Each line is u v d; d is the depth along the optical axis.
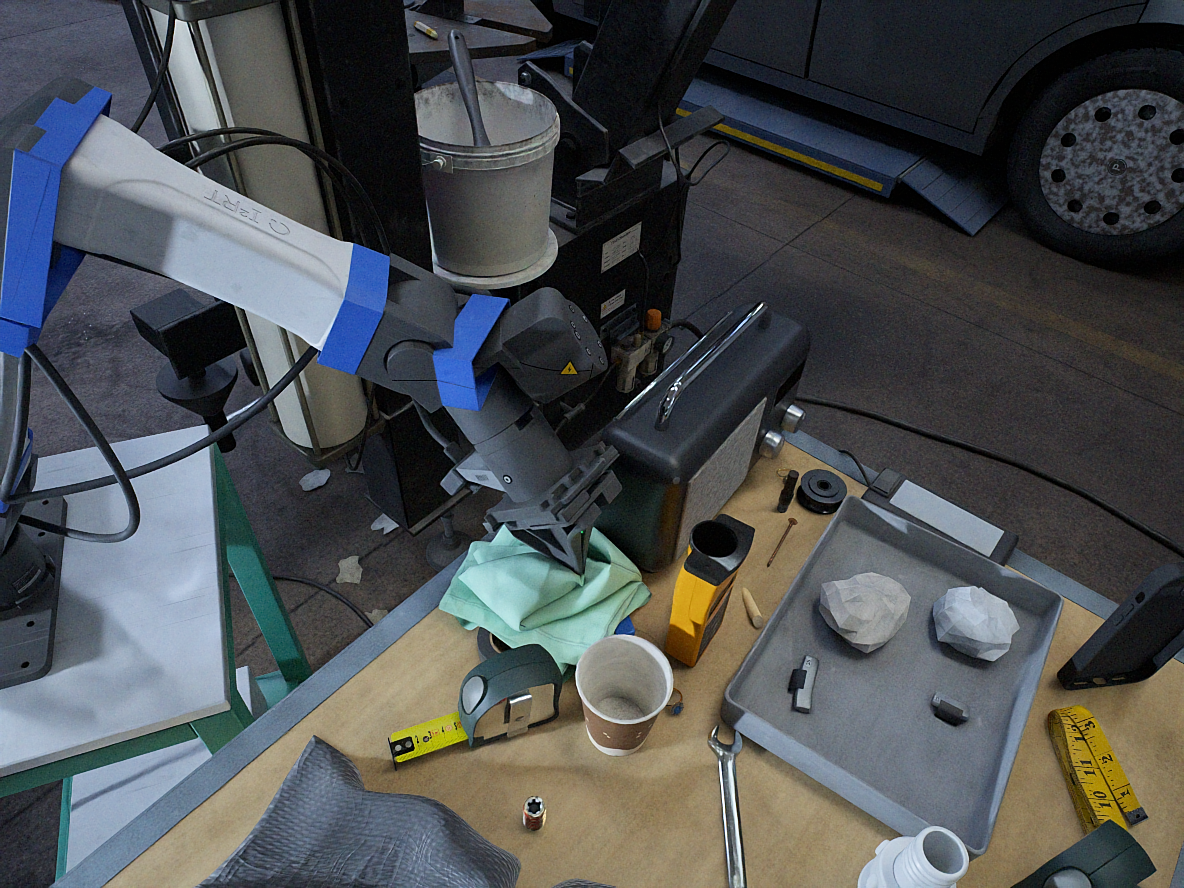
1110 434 1.943
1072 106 2.286
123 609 0.686
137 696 0.632
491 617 0.667
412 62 1.393
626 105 1.244
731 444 0.676
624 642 0.598
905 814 0.556
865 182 2.681
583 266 1.449
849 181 2.719
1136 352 2.181
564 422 1.612
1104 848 0.511
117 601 0.692
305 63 0.830
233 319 1.168
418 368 0.520
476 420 0.573
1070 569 1.648
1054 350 2.171
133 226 0.443
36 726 0.612
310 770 0.592
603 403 1.785
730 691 0.616
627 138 1.279
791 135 2.800
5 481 0.548
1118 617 0.594
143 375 1.944
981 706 0.649
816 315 2.238
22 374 0.485
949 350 2.151
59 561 0.712
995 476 1.827
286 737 0.611
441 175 1.146
